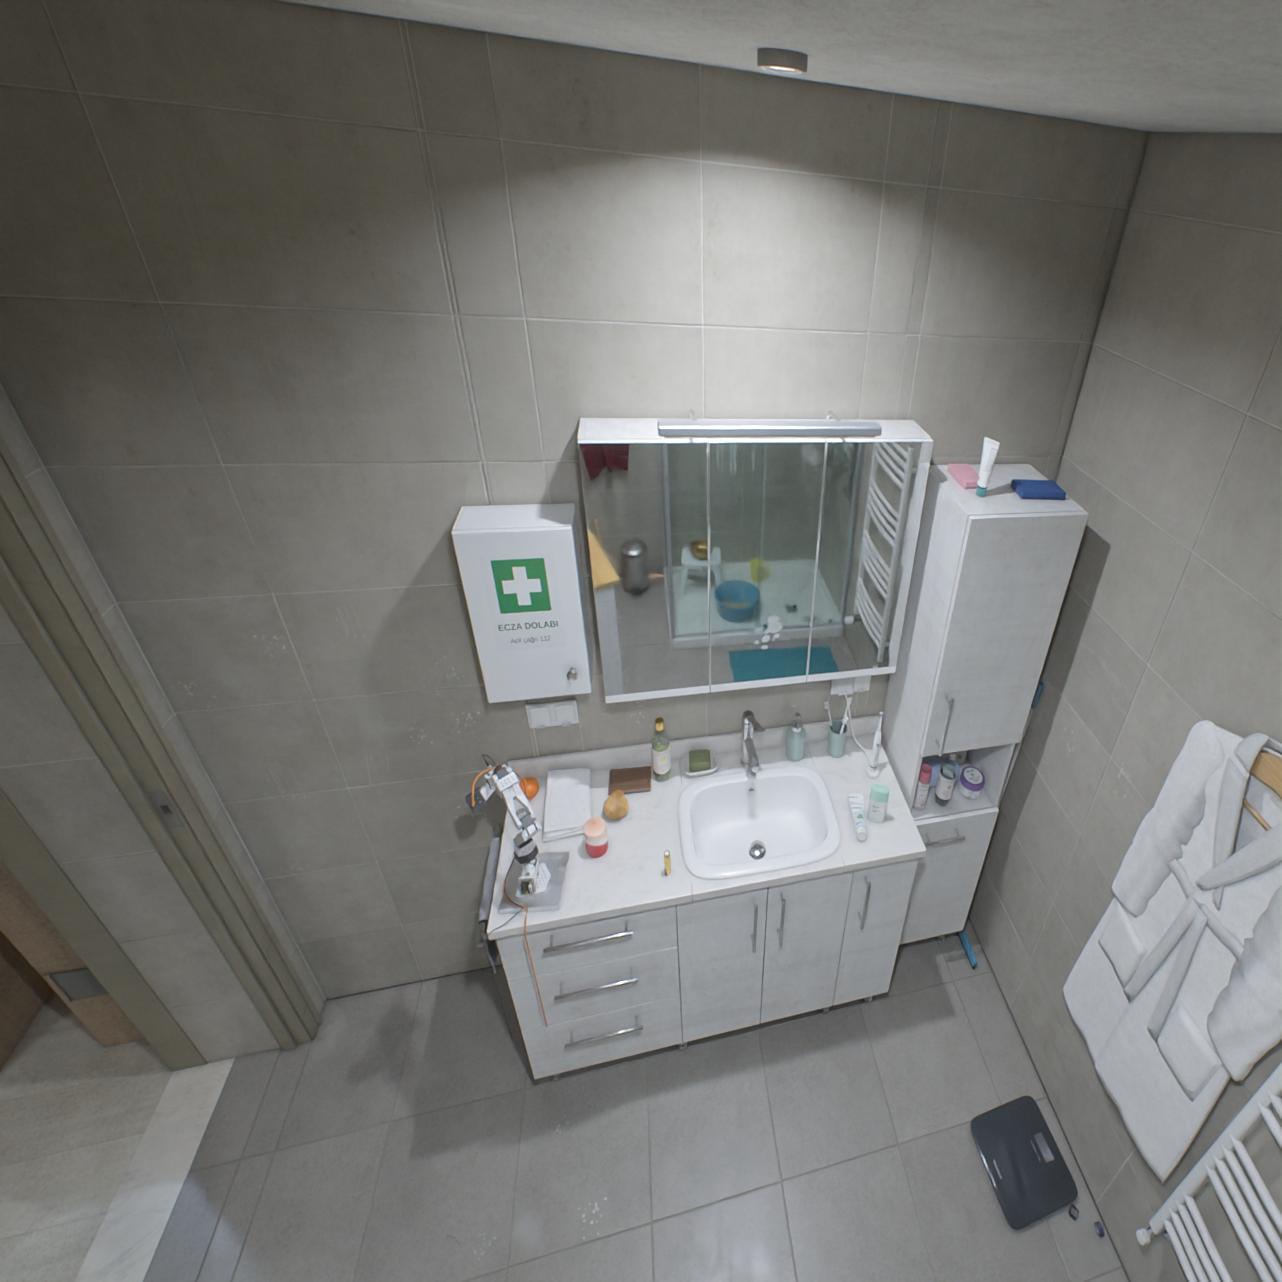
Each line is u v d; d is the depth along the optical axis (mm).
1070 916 2194
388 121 1279
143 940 1909
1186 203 1572
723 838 2207
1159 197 1650
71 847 1706
